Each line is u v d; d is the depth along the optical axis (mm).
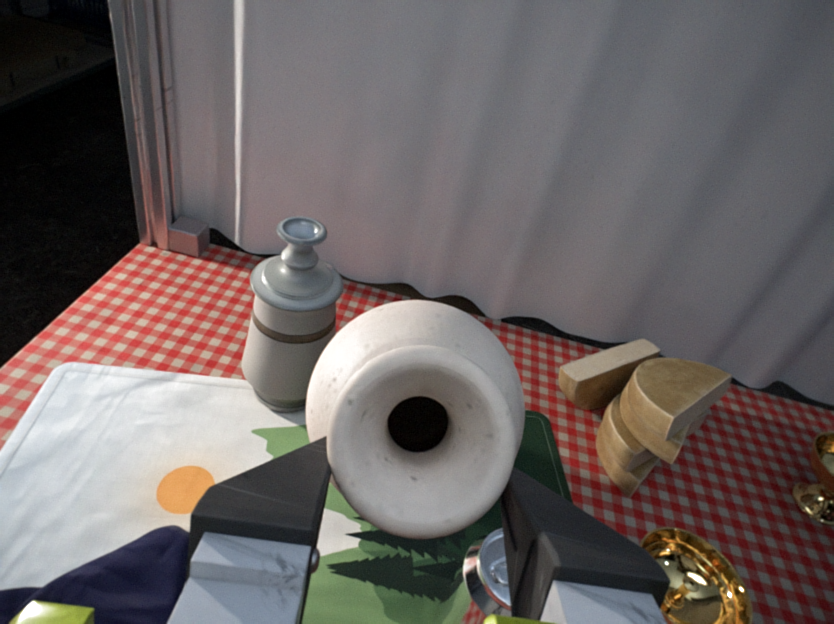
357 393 154
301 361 516
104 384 553
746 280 674
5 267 1797
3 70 2057
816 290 665
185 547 432
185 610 103
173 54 631
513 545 152
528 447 599
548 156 620
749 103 568
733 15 521
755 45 534
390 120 627
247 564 110
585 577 121
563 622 113
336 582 450
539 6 553
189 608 103
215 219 787
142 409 540
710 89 562
